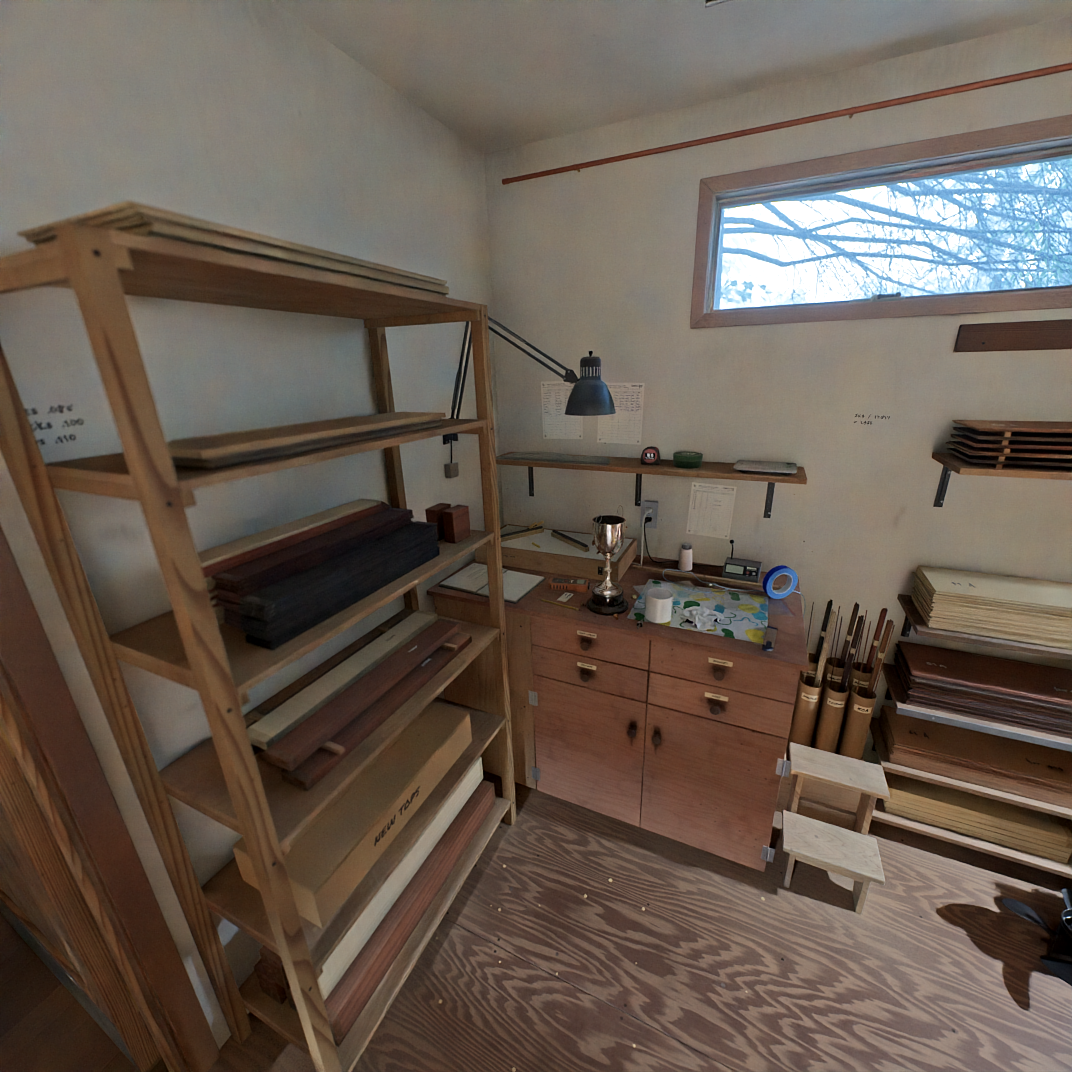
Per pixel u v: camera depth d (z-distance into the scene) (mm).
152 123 915
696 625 1536
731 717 1482
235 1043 1285
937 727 1742
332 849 1127
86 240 542
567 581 1813
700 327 1745
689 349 1797
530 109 1572
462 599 1773
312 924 1080
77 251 537
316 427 967
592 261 1843
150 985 1094
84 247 541
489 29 1198
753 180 1551
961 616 1479
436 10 1130
